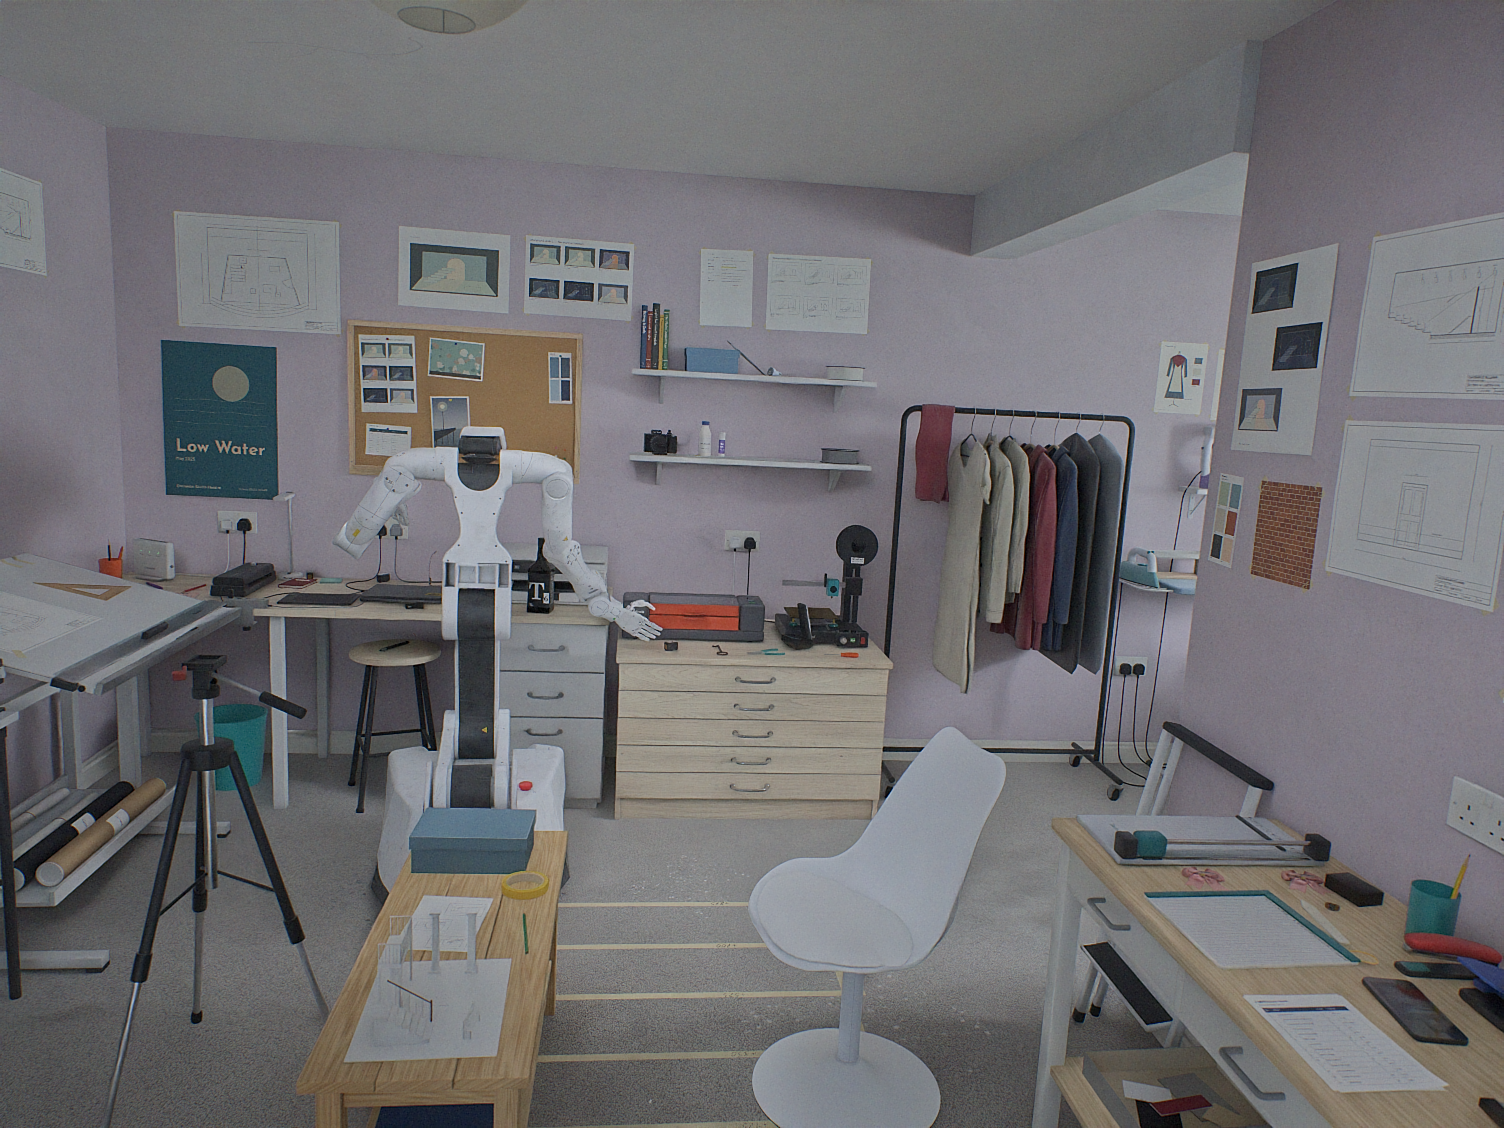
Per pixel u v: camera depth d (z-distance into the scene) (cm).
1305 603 217.0
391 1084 167.0
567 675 381.1
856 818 397.0
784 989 281.1
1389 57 198.2
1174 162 268.8
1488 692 170.4
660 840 369.7
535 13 245.4
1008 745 470.5
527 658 378.5
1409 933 161.6
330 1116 170.0
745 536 441.6
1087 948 266.4
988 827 396.5
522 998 190.7
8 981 259.0
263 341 408.5
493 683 326.0
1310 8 218.6
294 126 372.7
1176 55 251.0
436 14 147.3
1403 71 194.4
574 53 273.4
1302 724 216.7
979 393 443.3
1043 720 471.6
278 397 412.6
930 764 248.9
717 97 306.9
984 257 433.7
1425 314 186.6
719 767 384.2
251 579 385.6
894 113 313.9
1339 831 204.6
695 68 280.5
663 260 420.0
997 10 228.4
